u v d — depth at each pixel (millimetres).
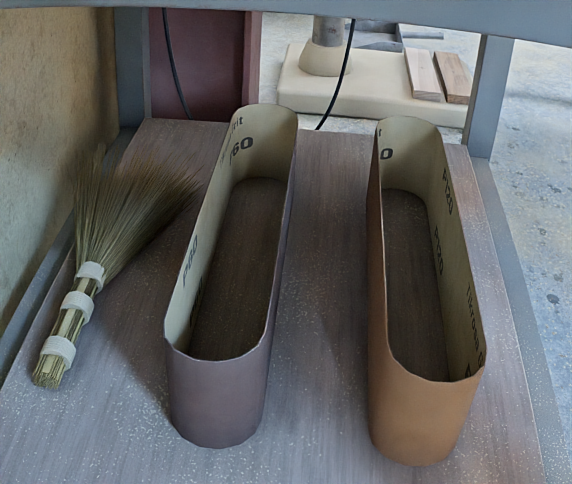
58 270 719
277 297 640
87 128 942
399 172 840
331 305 671
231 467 511
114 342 613
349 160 906
